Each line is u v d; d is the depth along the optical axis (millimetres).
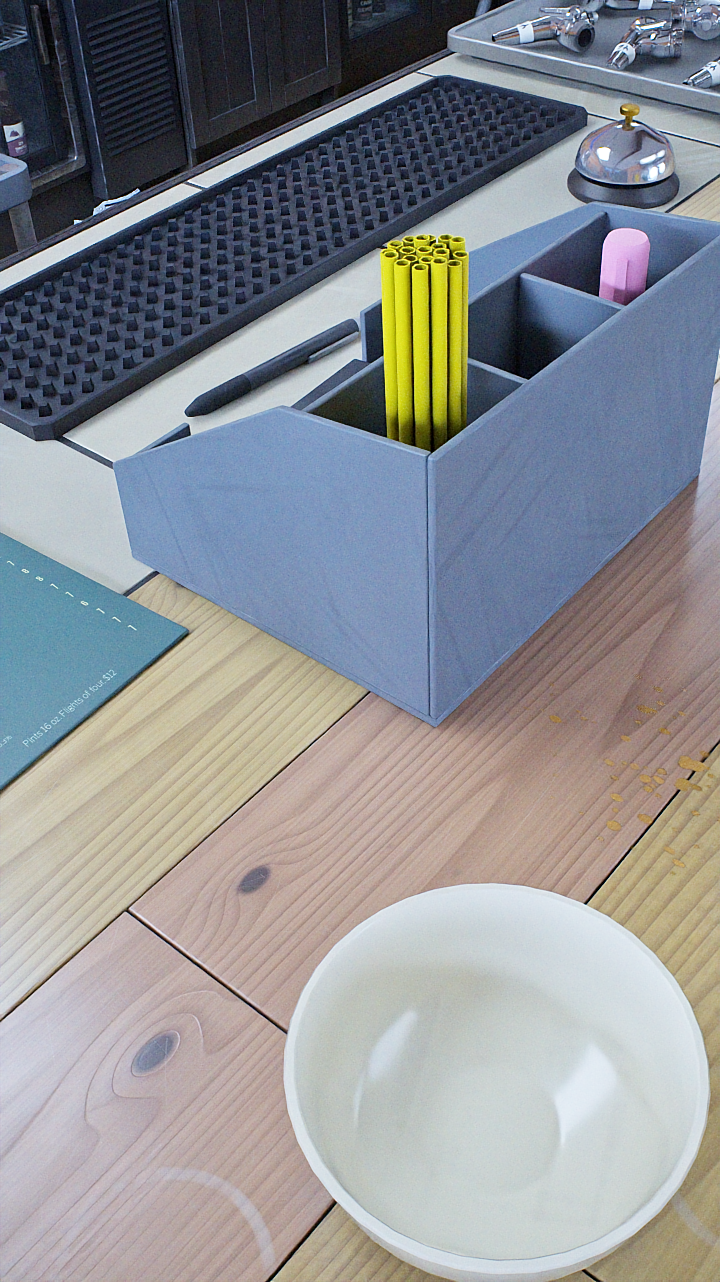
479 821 525
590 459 572
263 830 526
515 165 1004
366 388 535
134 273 879
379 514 504
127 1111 438
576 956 431
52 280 888
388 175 975
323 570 552
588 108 1091
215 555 605
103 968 481
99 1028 462
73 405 751
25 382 781
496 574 546
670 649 594
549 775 541
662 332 576
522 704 573
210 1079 445
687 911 488
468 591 532
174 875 511
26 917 499
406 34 4008
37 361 799
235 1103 438
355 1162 400
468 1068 435
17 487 713
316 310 847
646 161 922
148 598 638
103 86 3203
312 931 489
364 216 940
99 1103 440
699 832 516
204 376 791
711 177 977
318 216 927
